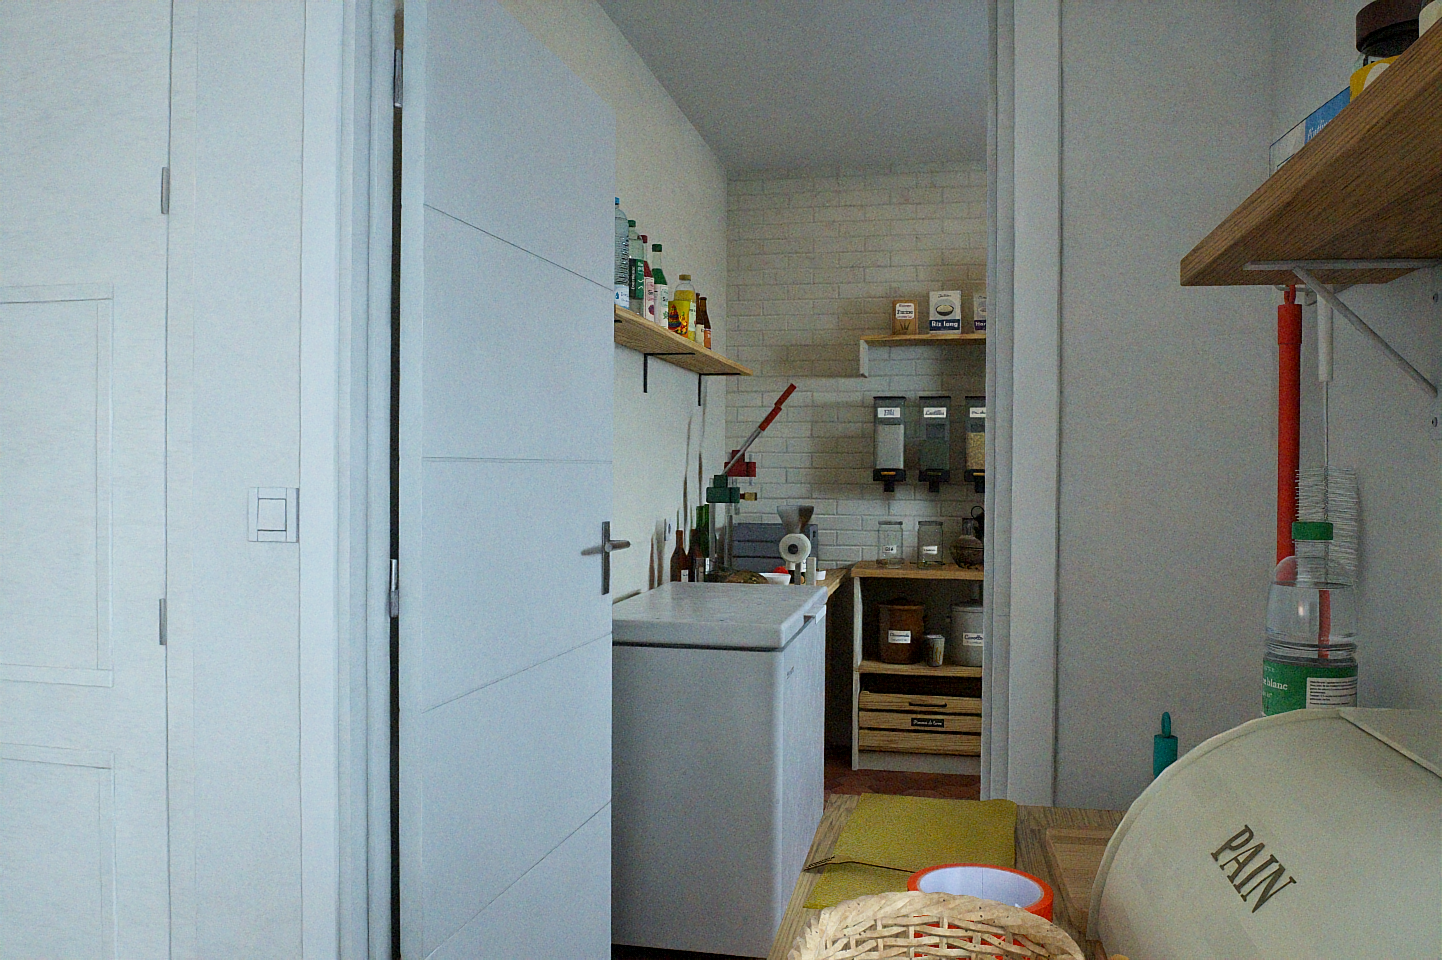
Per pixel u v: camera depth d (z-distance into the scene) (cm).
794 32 345.9
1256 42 138.1
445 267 181.5
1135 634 141.8
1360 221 75.6
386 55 169.3
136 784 171.1
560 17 293.8
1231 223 84.3
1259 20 138.0
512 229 206.4
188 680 169.1
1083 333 142.7
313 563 163.3
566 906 235.9
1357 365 108.0
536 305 217.7
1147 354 141.2
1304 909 48.4
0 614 175.9
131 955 171.8
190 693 169.1
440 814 181.5
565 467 233.4
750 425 508.7
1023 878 75.5
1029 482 143.1
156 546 169.9
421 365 174.7
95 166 171.5
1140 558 141.6
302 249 163.2
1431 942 40.9
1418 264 88.7
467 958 191.0
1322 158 62.9
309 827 164.0
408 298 175.1
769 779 270.8
